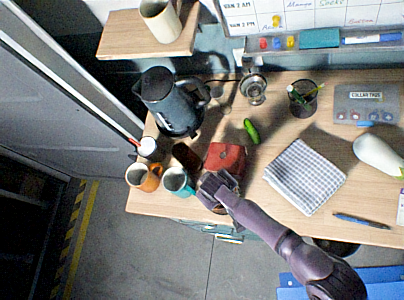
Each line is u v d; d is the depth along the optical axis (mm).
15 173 2241
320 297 479
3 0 717
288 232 546
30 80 910
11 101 1079
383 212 865
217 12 868
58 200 2285
